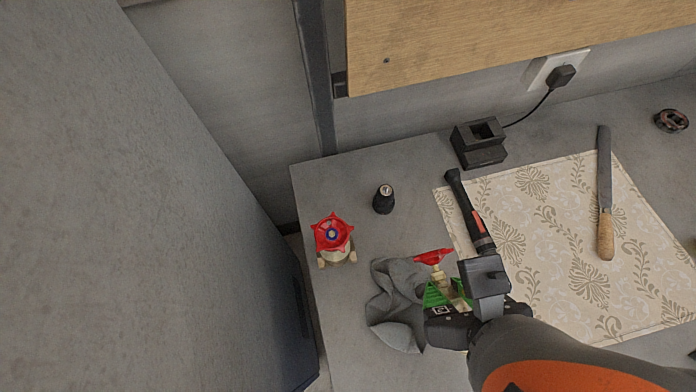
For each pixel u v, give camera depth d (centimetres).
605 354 21.6
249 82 68.1
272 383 55.4
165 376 26.2
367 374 54.7
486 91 91.9
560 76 58.7
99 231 22.6
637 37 86.9
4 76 18.1
